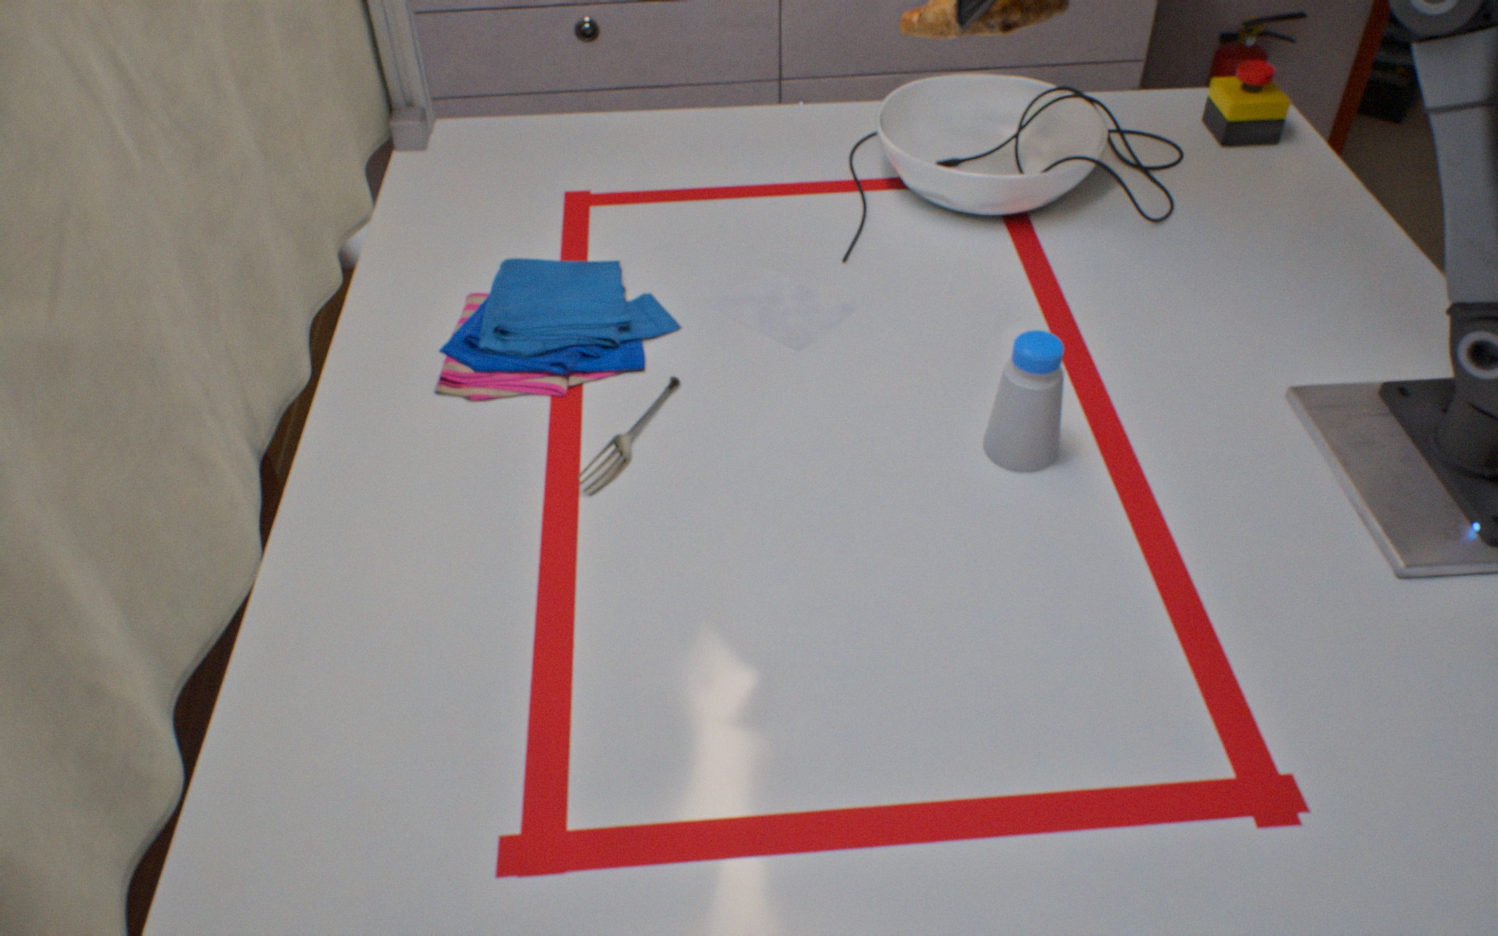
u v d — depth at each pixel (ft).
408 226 4.189
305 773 2.557
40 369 2.183
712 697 2.695
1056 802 2.490
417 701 2.693
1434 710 2.654
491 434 3.367
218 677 3.704
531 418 3.417
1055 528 3.078
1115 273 3.938
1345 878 2.362
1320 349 3.627
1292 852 2.404
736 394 3.489
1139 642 2.801
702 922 2.305
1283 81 8.835
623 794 2.513
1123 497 3.159
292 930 2.299
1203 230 4.129
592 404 3.461
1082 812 2.472
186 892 2.359
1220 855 2.400
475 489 3.202
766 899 2.339
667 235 4.132
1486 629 2.822
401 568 2.993
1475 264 2.865
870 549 3.028
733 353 3.635
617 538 3.063
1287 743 2.593
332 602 2.912
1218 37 8.551
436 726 2.643
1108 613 2.867
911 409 3.433
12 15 2.056
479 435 3.364
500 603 2.905
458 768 2.563
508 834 2.447
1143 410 3.422
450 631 2.842
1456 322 2.972
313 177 3.707
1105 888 2.350
